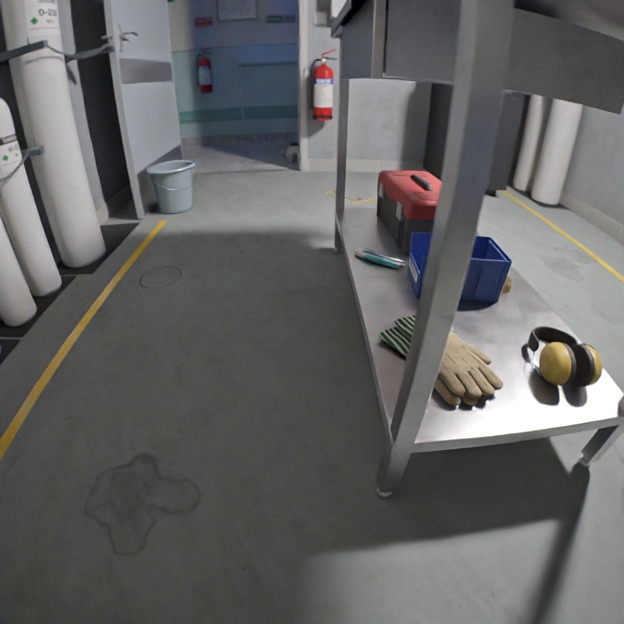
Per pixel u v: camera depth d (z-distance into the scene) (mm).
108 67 1815
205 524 621
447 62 515
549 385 644
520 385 649
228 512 645
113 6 1321
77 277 1418
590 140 1953
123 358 1006
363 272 1015
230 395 901
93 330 1115
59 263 1527
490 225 1893
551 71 509
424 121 2567
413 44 501
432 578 532
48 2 911
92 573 516
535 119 2225
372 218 1369
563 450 728
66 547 548
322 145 2679
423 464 731
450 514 632
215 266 1471
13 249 1156
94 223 1462
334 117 2555
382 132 2622
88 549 553
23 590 462
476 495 661
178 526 614
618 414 567
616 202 1804
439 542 587
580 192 2129
